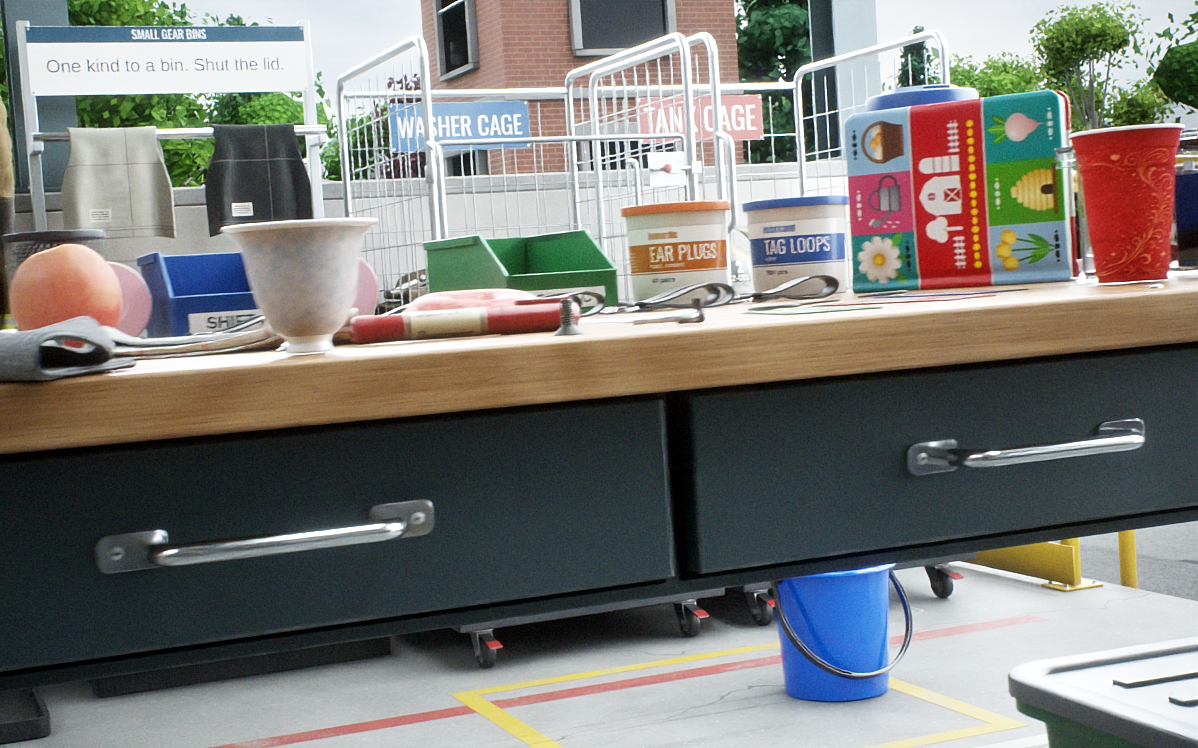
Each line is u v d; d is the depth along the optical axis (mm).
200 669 4092
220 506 867
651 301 1444
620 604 4117
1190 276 1368
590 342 892
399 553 902
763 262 1682
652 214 1605
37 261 1244
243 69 4517
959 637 4045
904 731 3273
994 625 4148
